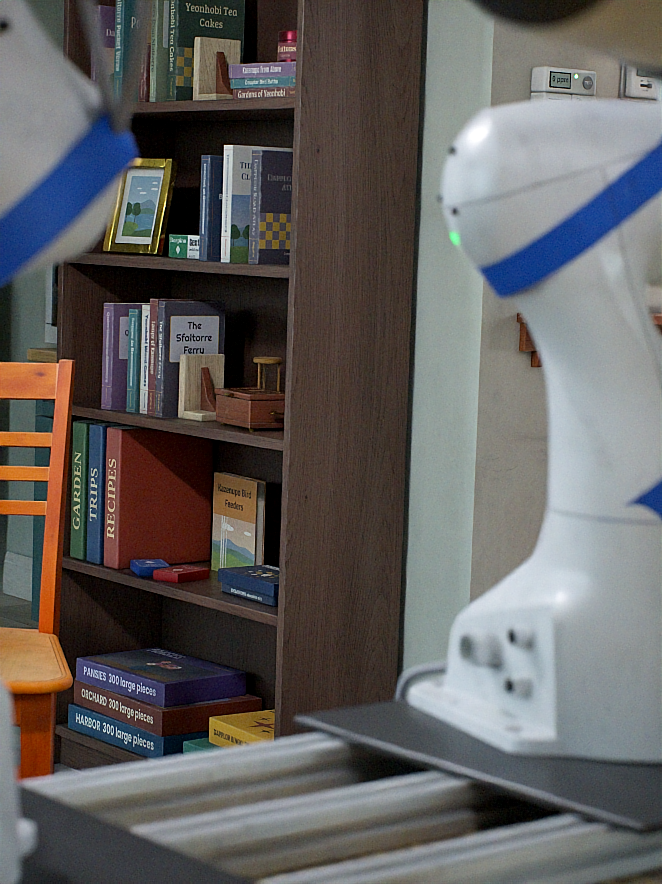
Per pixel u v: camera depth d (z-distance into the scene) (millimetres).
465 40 3900
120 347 4358
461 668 1393
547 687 1300
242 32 4269
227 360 4458
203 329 4269
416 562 4059
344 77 3858
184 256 4263
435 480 4009
